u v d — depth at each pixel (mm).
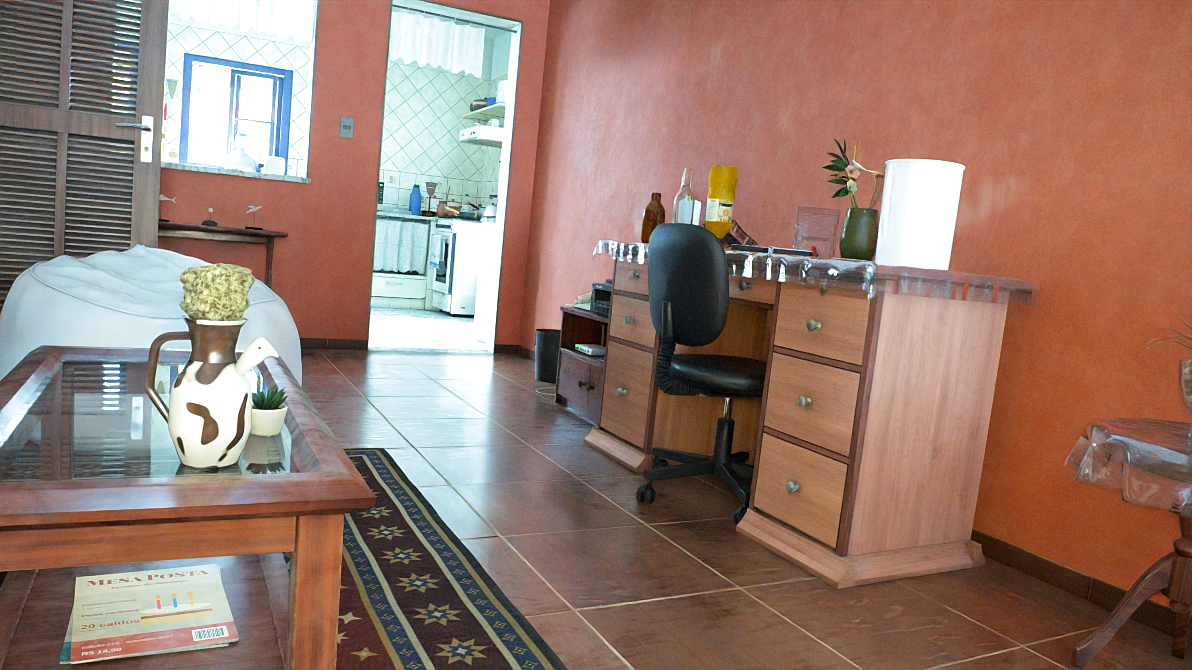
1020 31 2214
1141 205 1916
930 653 1642
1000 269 2255
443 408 3512
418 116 7997
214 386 985
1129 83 1946
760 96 3225
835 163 2221
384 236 7447
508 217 5213
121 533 890
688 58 3693
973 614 1857
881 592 1941
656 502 2484
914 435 2030
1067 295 2077
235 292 986
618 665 1484
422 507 2205
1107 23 1997
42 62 3085
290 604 1010
